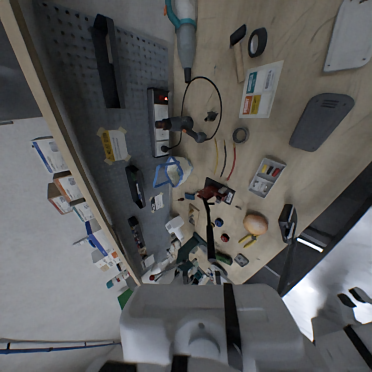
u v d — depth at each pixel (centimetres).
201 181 69.9
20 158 35.7
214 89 45.2
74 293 77.7
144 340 9.7
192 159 69.2
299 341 8.3
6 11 13.3
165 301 13.7
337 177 28.5
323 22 21.4
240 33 30.8
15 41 15.1
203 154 61.7
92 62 35.7
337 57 21.4
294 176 35.9
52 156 28.0
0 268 43.0
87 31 32.9
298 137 31.2
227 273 81.6
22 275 50.1
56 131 23.5
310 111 27.6
